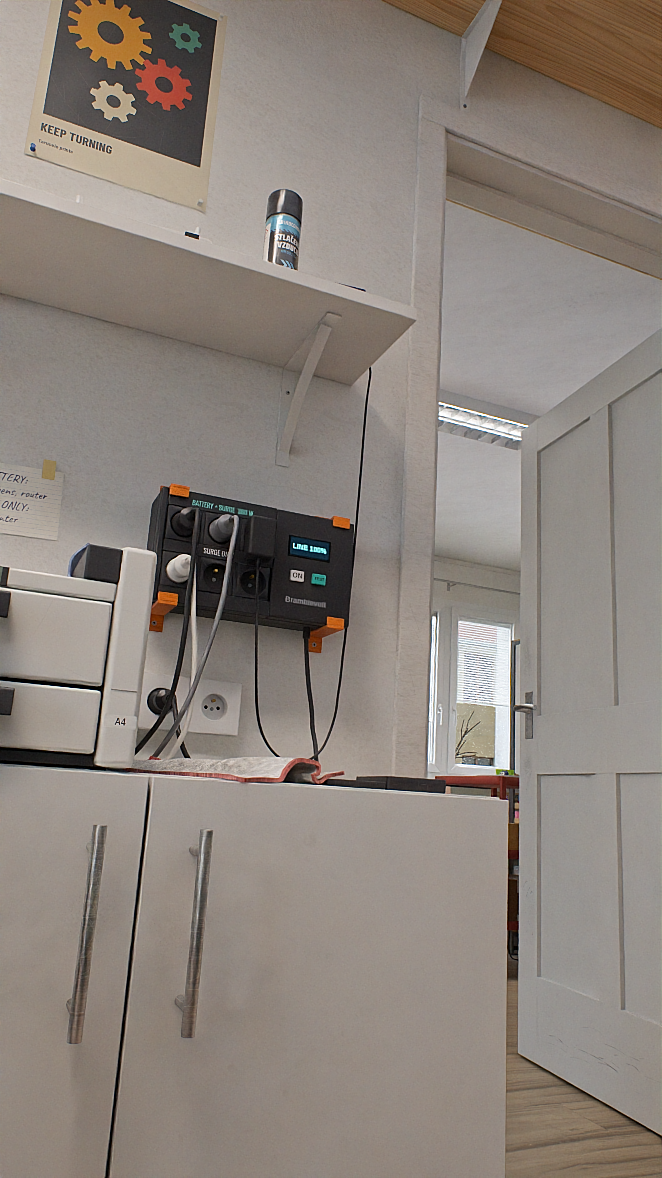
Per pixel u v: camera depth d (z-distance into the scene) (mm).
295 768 911
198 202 1435
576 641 2515
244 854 794
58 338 1294
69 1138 690
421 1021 830
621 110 1934
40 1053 694
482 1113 835
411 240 1610
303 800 827
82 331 1311
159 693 1190
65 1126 691
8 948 700
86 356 1306
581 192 1827
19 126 1338
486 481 5272
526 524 2863
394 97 1666
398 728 1377
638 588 2272
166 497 1222
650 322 3476
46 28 1391
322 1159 766
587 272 3180
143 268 1187
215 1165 730
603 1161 1773
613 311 3416
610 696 2304
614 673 2306
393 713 1390
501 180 1807
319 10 1634
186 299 1255
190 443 1345
